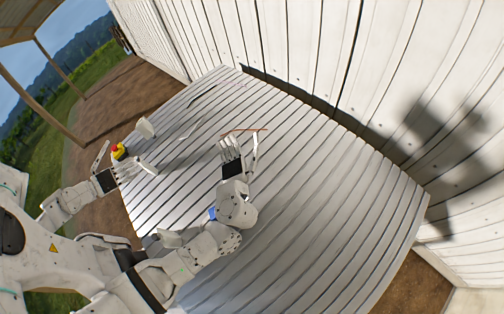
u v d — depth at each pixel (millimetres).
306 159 559
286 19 524
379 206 436
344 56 482
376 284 329
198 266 331
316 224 451
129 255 436
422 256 766
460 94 228
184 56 1512
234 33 791
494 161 180
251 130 653
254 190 533
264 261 421
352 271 361
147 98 2272
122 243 453
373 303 293
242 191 433
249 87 788
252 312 347
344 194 479
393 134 535
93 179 390
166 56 1939
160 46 1785
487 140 191
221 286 405
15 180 136
